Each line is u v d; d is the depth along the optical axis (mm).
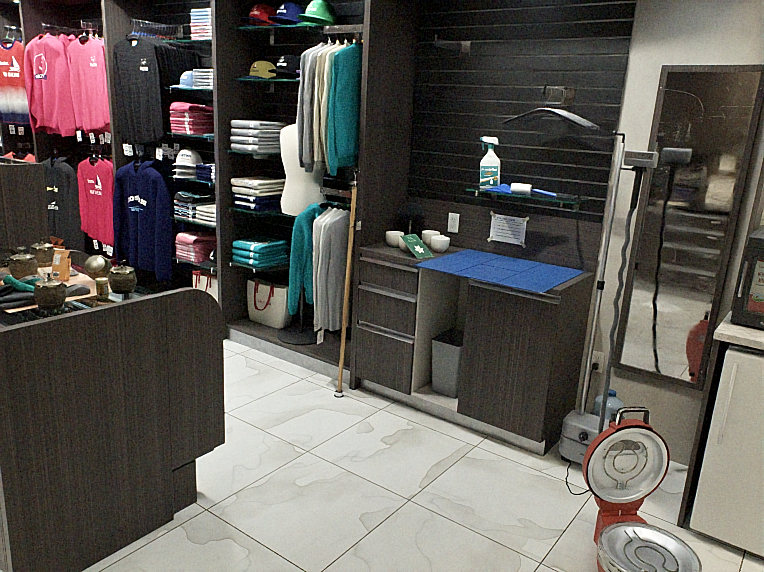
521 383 3111
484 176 3363
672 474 3093
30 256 2394
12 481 1985
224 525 2539
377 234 3686
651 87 2948
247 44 4165
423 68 3621
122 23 4715
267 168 4475
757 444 2405
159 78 4396
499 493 2853
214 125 4120
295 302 3857
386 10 3343
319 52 3429
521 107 3315
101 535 2292
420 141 3724
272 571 2303
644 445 2460
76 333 2054
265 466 2965
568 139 3199
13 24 5798
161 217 4646
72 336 2045
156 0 4848
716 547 2576
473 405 3307
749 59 2703
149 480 2415
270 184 4178
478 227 3601
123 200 4864
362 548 2448
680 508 2672
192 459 2618
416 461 3076
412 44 3589
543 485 2935
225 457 3023
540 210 3359
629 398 3288
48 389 2017
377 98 3431
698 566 2251
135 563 2310
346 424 3400
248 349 4369
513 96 3330
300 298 4525
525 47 3243
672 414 3173
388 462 3054
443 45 3256
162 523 2512
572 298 3053
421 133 3710
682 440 3168
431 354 3650
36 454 2030
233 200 4332
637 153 2676
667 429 3202
